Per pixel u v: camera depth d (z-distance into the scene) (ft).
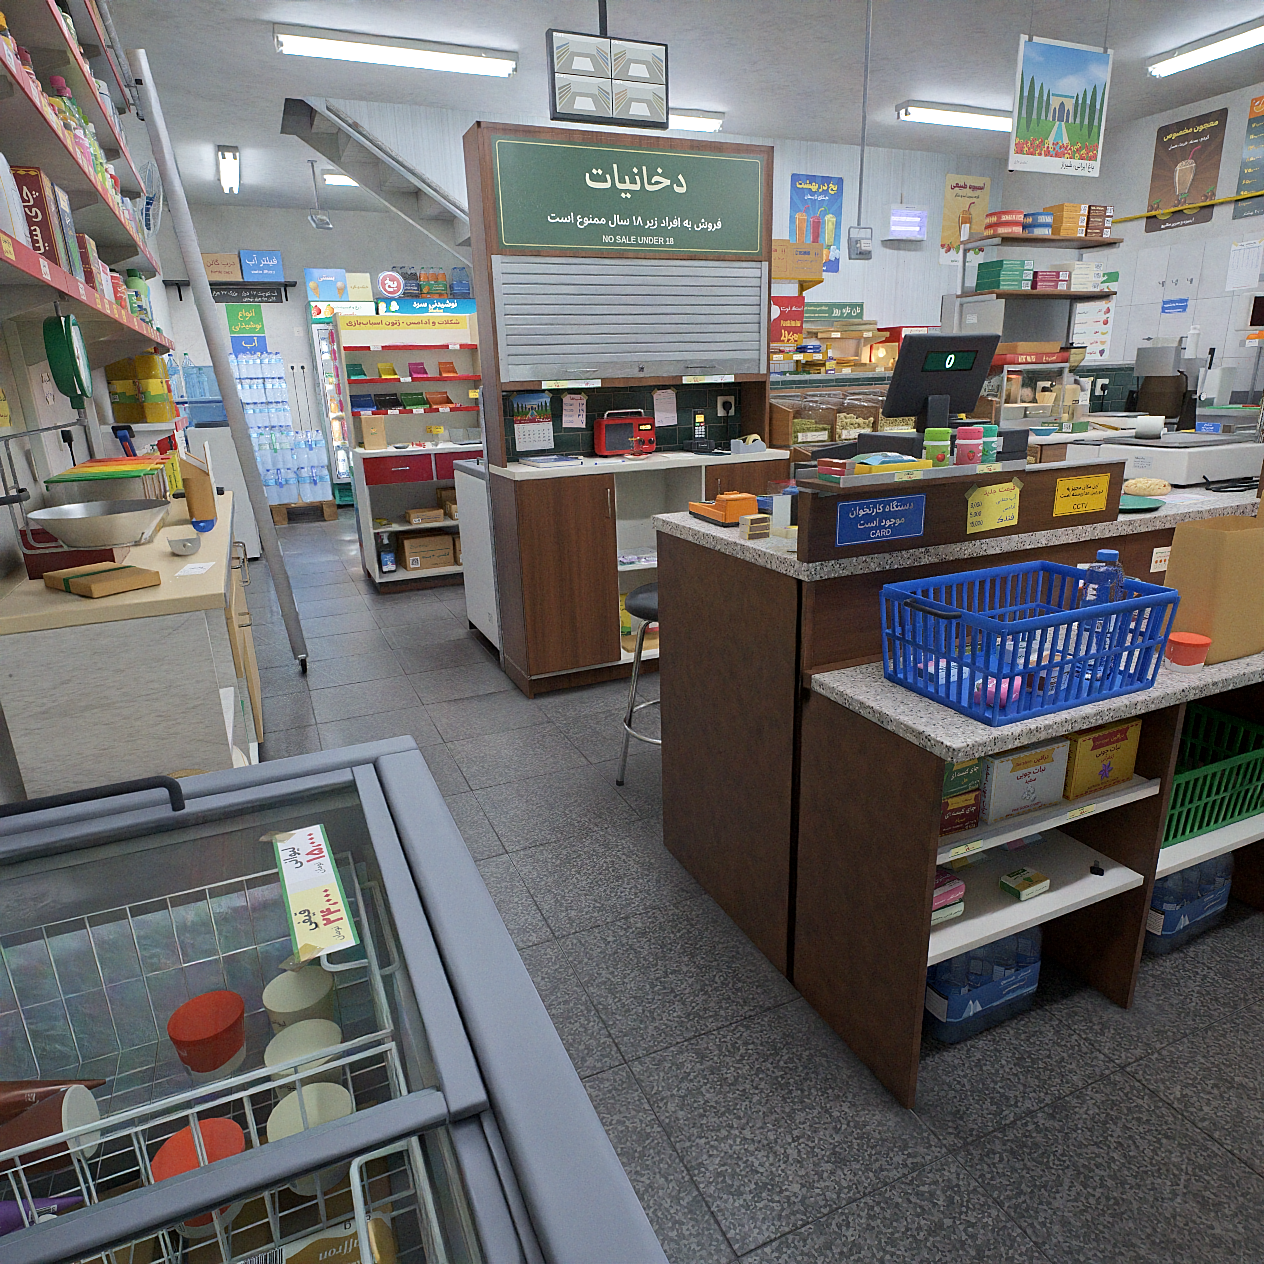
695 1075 5.045
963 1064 5.061
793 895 5.557
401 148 17.618
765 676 5.466
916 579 5.272
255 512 11.461
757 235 11.100
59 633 5.040
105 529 5.185
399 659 12.775
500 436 10.420
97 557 5.993
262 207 26.967
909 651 4.899
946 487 5.123
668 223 10.573
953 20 14.063
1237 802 5.678
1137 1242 4.011
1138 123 20.260
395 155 17.535
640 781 8.704
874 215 22.564
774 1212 4.210
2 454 6.474
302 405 28.947
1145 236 20.510
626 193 10.264
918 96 17.987
